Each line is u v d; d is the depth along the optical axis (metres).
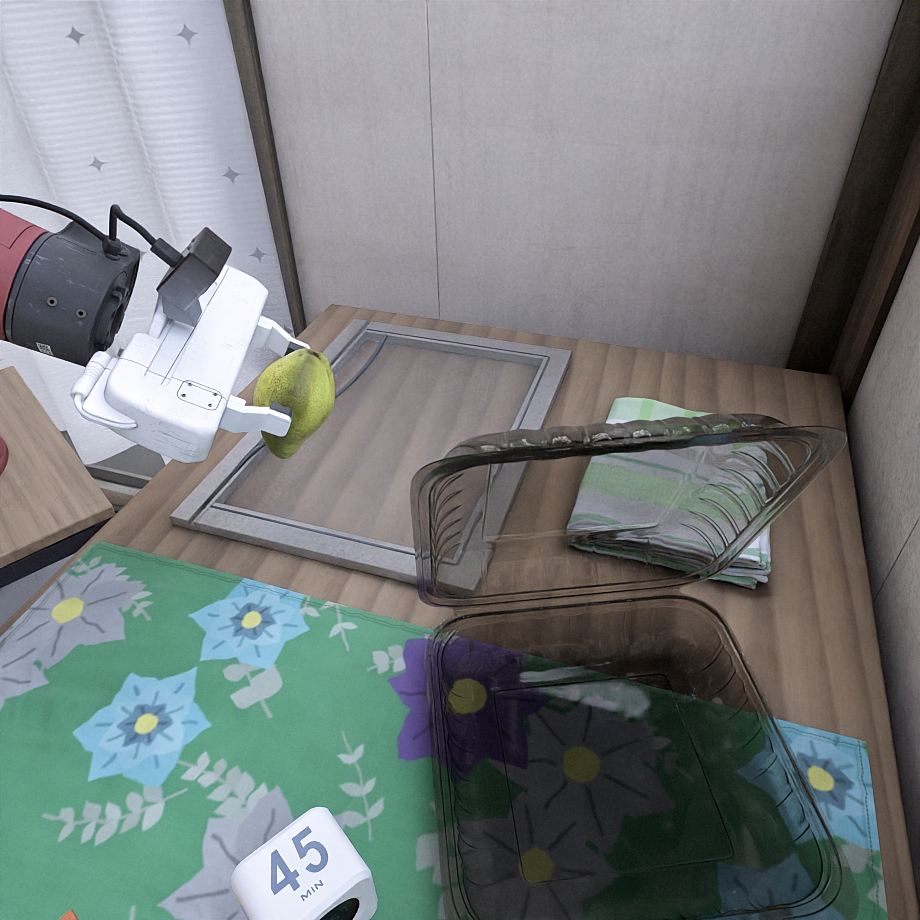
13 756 0.481
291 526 0.634
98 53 0.952
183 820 0.445
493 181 0.897
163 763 0.475
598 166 0.846
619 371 0.847
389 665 0.531
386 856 0.426
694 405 0.789
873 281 0.763
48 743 0.488
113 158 1.032
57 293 0.465
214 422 0.466
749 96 0.753
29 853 0.431
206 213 0.986
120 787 0.462
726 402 0.793
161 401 0.456
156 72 0.870
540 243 0.927
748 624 0.555
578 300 0.959
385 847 0.430
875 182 0.754
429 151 0.900
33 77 0.939
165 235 1.118
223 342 0.524
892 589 0.571
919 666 0.493
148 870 0.423
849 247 0.800
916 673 0.496
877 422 0.695
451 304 1.027
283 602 0.580
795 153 0.772
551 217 0.902
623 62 0.772
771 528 0.637
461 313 1.030
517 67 0.808
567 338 0.912
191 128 0.916
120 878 0.419
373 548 0.611
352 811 0.447
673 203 0.844
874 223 0.777
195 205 0.977
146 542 0.639
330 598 0.584
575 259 0.925
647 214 0.861
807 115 0.747
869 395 0.740
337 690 0.516
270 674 0.527
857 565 0.601
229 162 0.949
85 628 0.564
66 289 0.467
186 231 0.999
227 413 0.495
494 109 0.844
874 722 0.489
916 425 0.589
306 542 0.618
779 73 0.733
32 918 0.403
